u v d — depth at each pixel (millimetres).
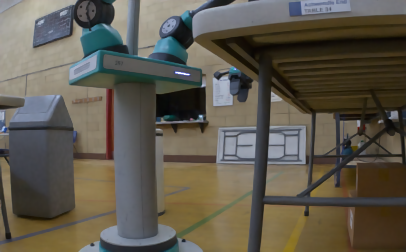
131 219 1136
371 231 1247
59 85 8710
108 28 1054
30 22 9570
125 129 1145
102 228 1719
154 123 1213
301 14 413
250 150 6175
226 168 5376
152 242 1100
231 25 459
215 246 1446
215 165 6011
